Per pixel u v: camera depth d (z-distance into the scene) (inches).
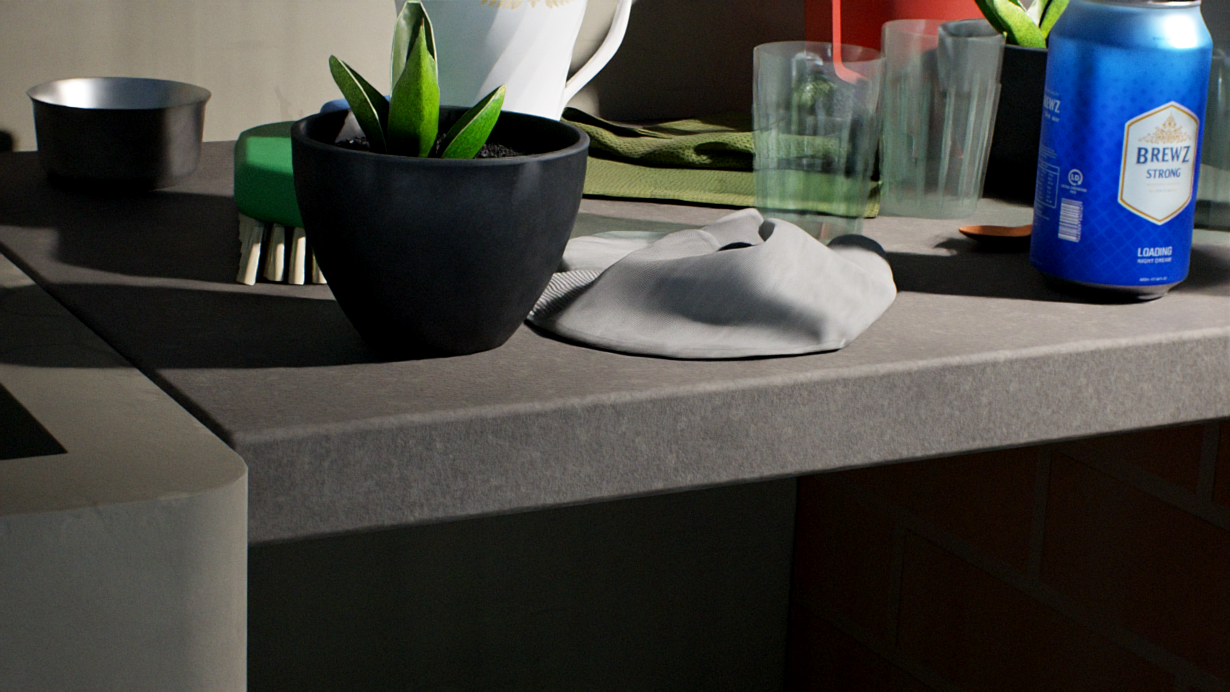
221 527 29.77
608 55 42.83
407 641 55.21
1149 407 38.84
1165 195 39.83
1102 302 40.40
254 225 38.92
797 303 36.87
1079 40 39.53
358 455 32.47
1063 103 39.96
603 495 34.43
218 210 43.85
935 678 54.72
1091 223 39.97
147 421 31.90
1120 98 39.34
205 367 34.39
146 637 29.50
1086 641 49.95
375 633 54.77
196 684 30.00
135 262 39.95
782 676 60.48
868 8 50.95
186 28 49.24
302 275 38.99
